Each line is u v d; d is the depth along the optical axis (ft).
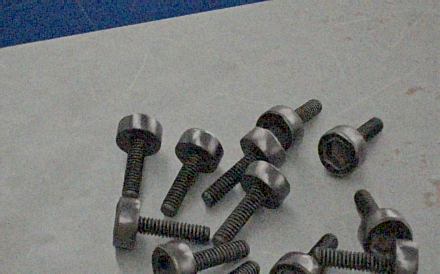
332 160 1.308
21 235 1.260
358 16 1.578
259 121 1.334
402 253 1.131
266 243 1.231
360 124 1.387
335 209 1.268
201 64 1.505
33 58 1.535
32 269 1.217
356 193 1.260
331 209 1.268
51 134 1.401
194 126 1.400
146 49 1.539
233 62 1.505
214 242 1.222
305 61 1.498
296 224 1.252
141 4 1.821
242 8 1.609
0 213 1.290
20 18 1.781
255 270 1.176
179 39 1.554
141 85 1.474
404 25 1.555
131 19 1.833
